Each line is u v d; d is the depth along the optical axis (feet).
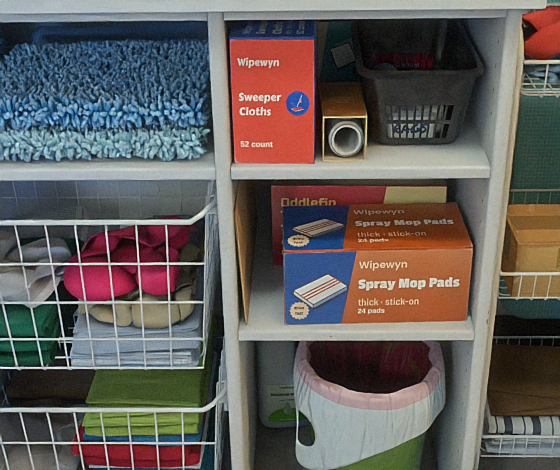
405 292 4.468
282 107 3.998
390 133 4.275
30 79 4.327
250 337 4.520
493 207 4.146
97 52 4.655
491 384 5.654
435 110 4.341
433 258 4.381
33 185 6.197
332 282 4.433
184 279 4.941
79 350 4.681
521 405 5.495
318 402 4.839
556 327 6.646
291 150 4.091
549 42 4.426
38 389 6.047
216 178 4.111
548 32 4.418
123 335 4.727
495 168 4.056
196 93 4.112
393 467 5.022
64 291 4.961
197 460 5.014
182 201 6.233
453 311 4.525
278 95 3.973
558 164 5.796
